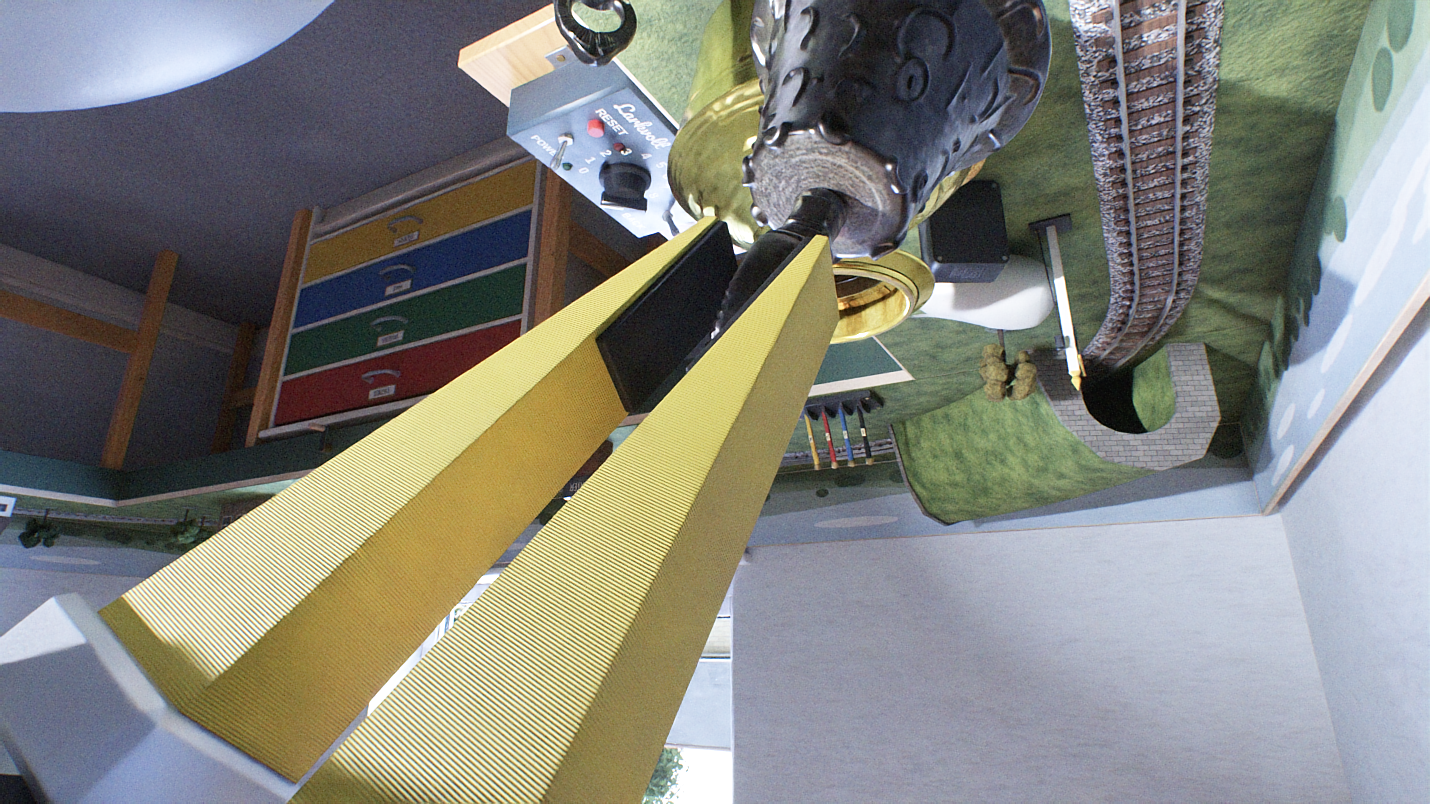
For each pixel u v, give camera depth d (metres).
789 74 0.148
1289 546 1.261
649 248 2.080
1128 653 1.341
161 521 2.460
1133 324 0.931
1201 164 0.624
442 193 1.953
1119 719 1.320
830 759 1.538
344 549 0.087
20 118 1.889
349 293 2.028
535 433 0.105
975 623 1.479
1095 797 1.304
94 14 0.073
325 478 0.097
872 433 1.423
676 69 0.531
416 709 0.070
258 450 1.967
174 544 2.764
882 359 1.177
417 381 1.776
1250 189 0.664
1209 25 0.486
